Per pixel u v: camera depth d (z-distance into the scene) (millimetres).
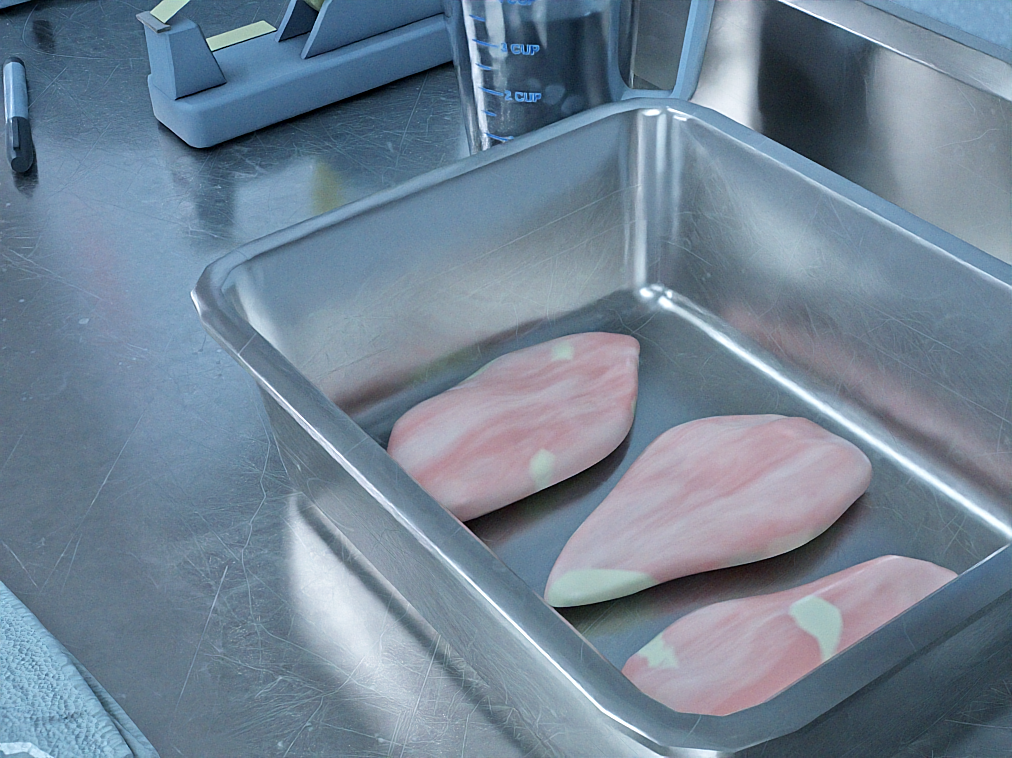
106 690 584
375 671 585
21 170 901
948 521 633
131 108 966
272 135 928
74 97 982
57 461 694
